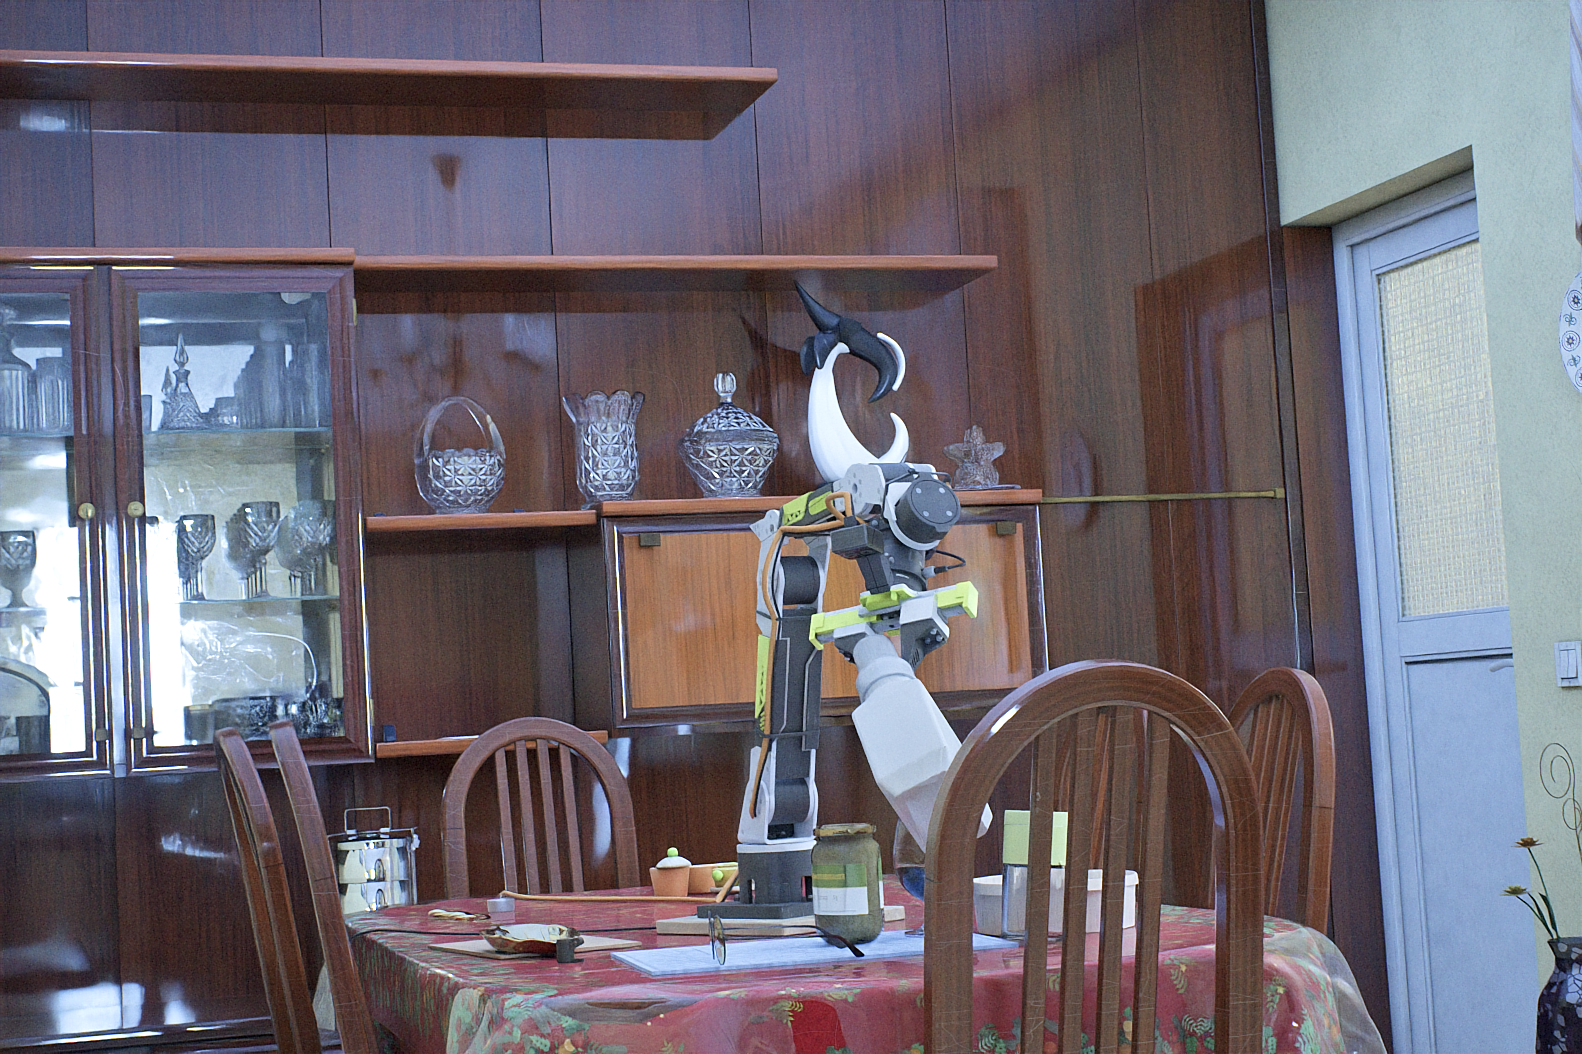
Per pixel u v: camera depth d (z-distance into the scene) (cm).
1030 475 548.0
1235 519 561.4
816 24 543.2
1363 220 560.9
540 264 494.1
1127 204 560.8
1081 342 554.4
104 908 483.6
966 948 217.4
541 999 234.1
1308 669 562.2
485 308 516.2
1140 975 226.1
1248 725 340.3
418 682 505.1
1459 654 533.6
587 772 513.4
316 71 485.4
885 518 270.9
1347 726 563.3
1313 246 572.1
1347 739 563.0
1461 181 523.3
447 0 519.9
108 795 485.7
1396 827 559.1
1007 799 539.4
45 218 492.4
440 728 505.5
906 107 547.5
